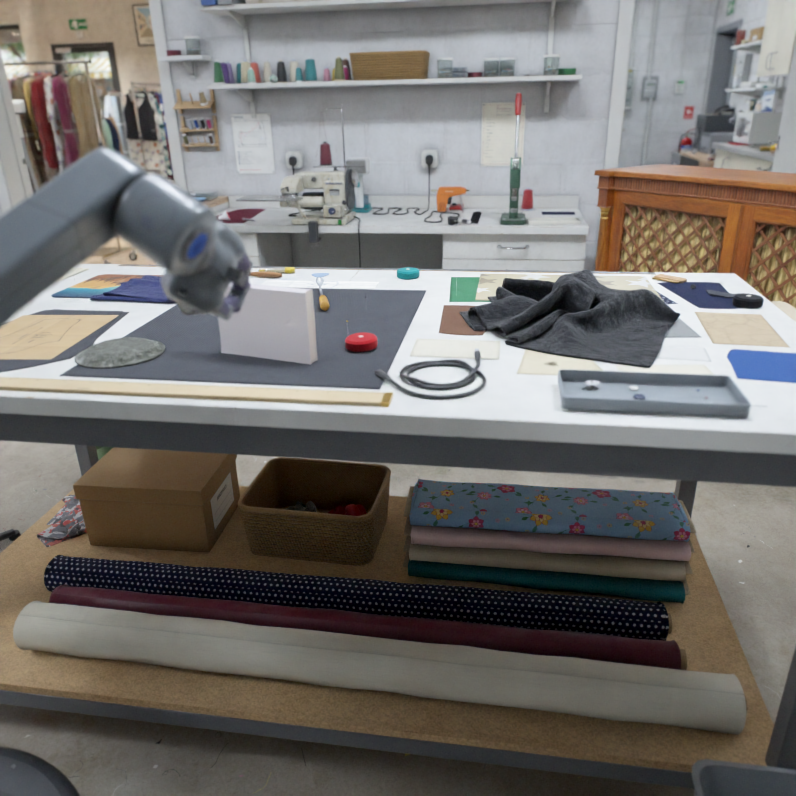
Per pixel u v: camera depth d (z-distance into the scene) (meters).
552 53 3.289
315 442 1.096
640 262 2.847
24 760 1.210
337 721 1.348
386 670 1.355
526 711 1.361
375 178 3.649
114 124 8.563
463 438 1.052
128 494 1.814
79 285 1.759
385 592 1.573
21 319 1.483
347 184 3.212
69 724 1.594
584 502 1.702
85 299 1.642
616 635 1.495
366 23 3.362
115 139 8.479
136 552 1.874
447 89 3.423
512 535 1.668
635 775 1.273
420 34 3.345
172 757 1.508
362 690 1.418
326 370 1.168
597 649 1.417
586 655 1.417
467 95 3.419
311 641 1.406
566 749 1.279
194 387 1.094
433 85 3.425
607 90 3.315
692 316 1.416
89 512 1.860
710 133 7.370
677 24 8.738
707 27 8.701
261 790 1.431
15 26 10.524
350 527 1.739
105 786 1.447
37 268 0.637
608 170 2.829
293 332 1.186
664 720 1.279
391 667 1.355
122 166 0.682
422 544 1.700
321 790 1.428
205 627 1.451
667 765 1.253
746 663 1.464
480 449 1.055
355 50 3.419
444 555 1.697
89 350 1.237
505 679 1.321
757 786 1.089
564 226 3.030
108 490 1.817
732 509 2.366
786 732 1.167
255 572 1.646
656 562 1.633
